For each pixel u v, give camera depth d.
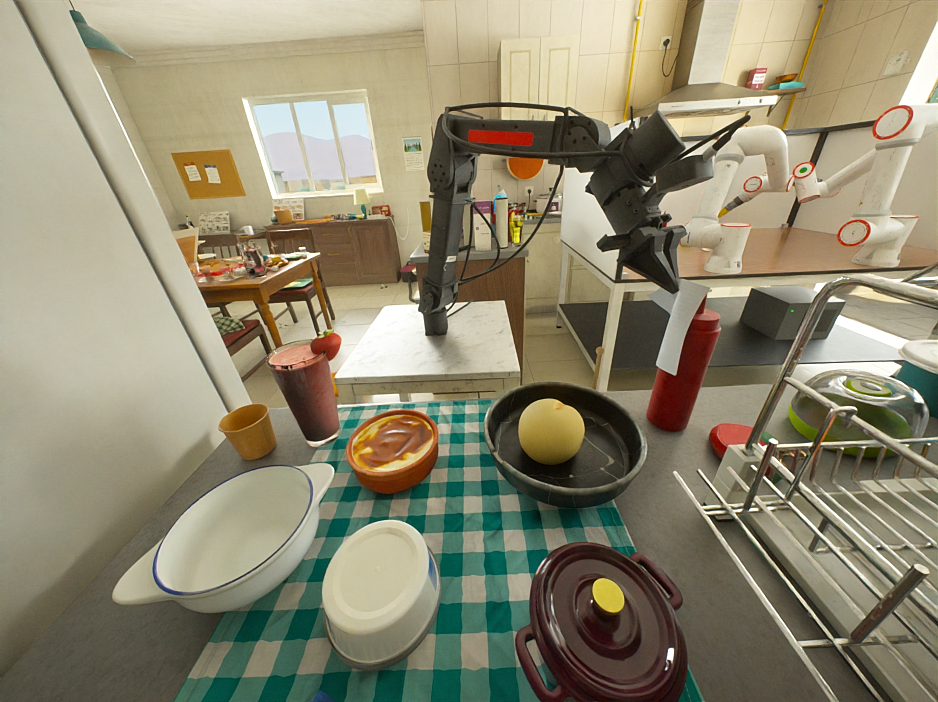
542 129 0.468
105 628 0.289
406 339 0.792
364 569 0.276
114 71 3.675
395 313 0.954
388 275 4.385
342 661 0.259
